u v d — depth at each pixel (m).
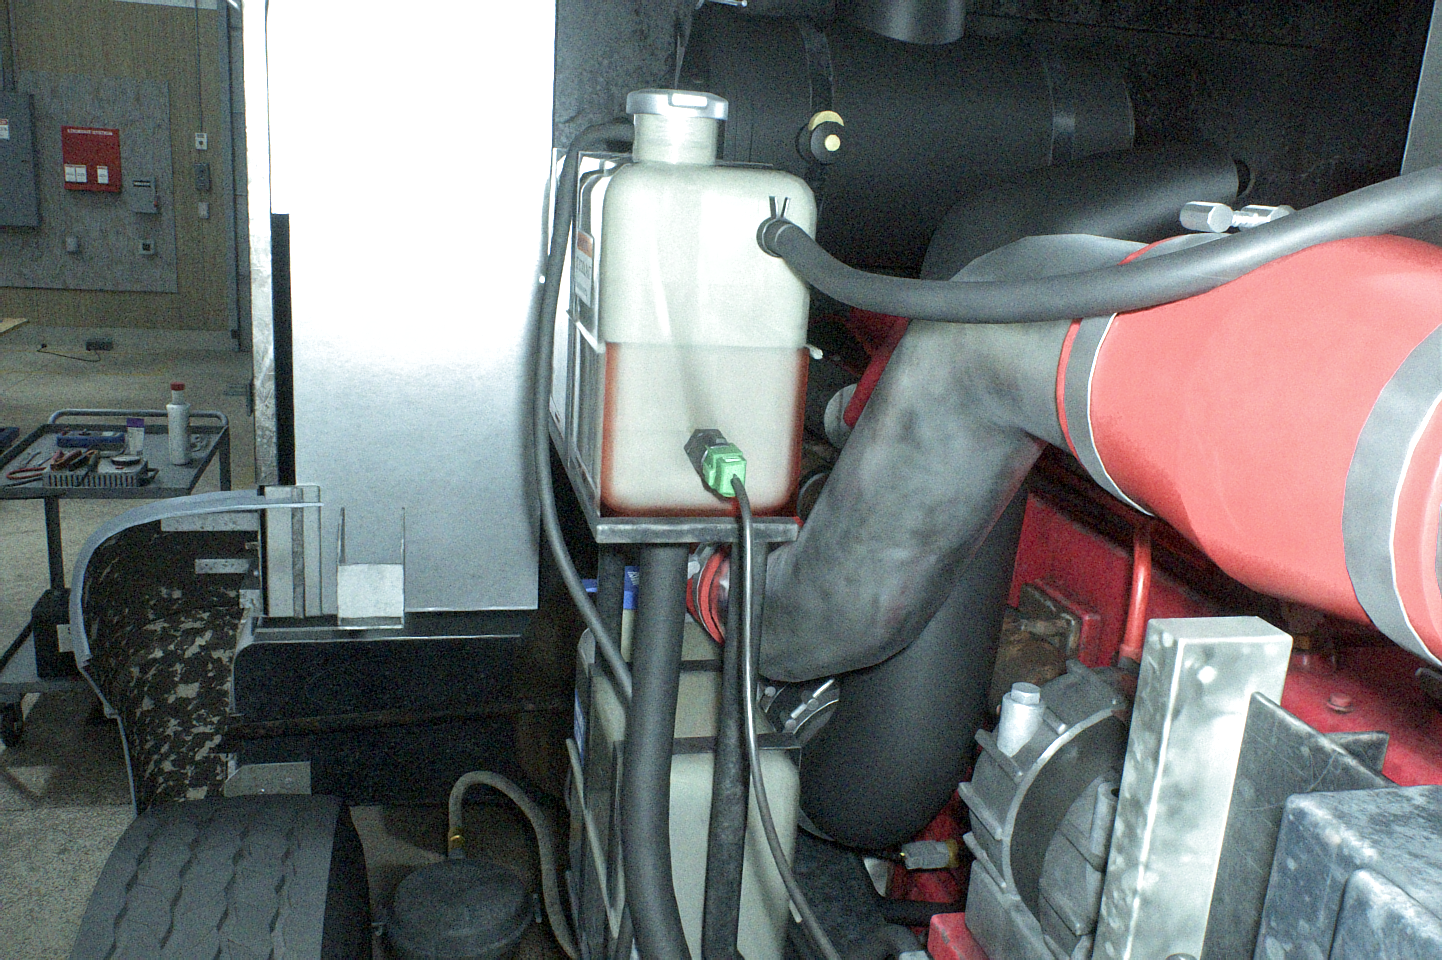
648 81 1.768
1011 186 1.037
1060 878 0.648
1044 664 1.013
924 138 1.514
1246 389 0.388
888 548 0.712
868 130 1.496
